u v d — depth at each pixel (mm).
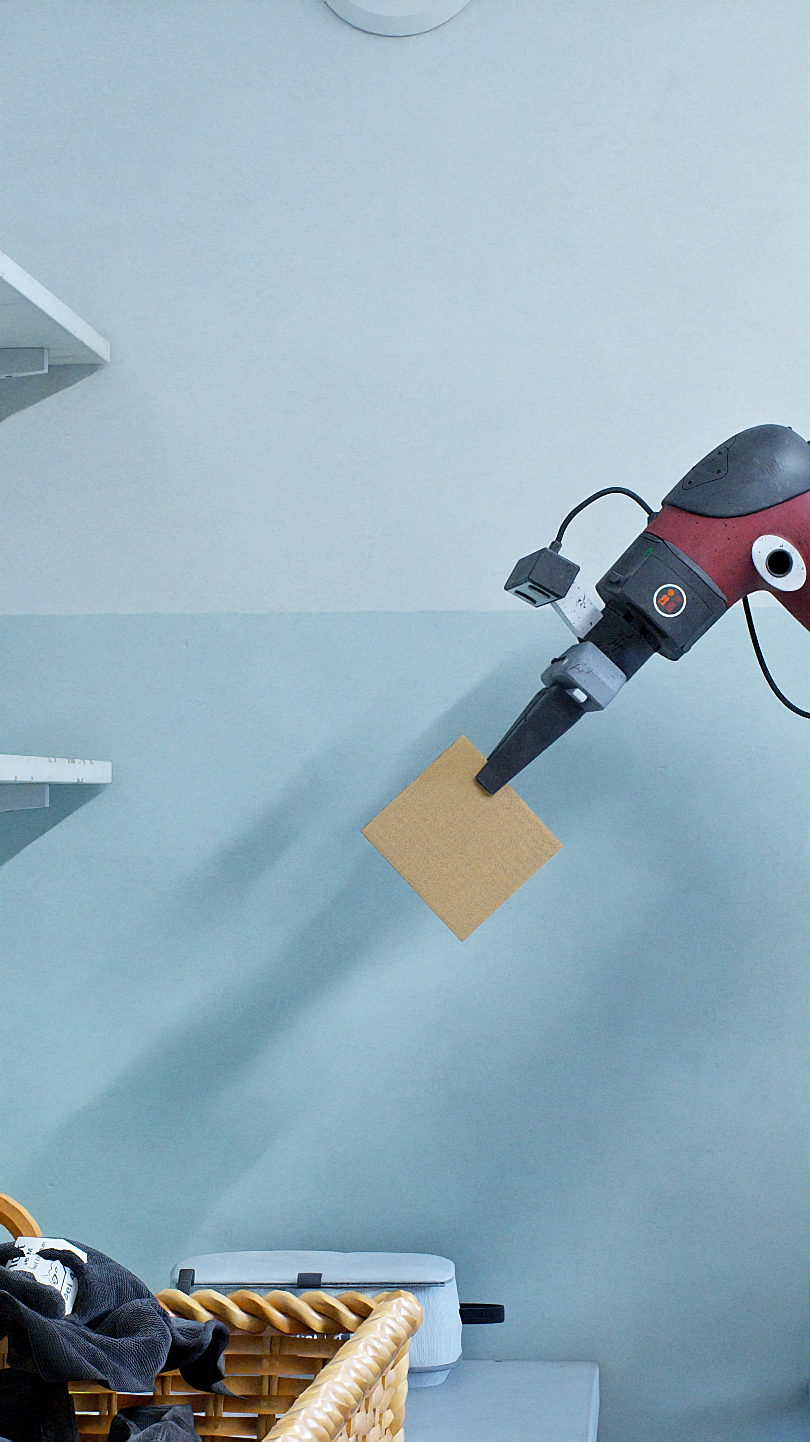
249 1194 2515
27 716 2537
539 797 2504
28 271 2545
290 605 2523
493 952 2504
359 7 2515
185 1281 2344
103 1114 2526
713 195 2503
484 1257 2499
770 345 2497
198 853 2524
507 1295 2497
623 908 2497
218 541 2528
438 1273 2379
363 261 2524
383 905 2512
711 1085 2488
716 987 2490
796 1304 2480
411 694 2514
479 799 2215
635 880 2497
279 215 2530
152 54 2541
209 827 2524
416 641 2514
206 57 2537
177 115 2538
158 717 2529
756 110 2502
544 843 2220
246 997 2519
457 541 2513
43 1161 2529
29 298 2200
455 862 2213
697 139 2505
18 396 2544
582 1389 2366
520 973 2502
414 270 2521
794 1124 2483
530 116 2516
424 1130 2505
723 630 2495
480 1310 2410
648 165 2508
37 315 2273
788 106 2500
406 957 2509
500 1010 2503
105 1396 1188
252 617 2525
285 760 2520
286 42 2533
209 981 2521
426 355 2518
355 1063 2511
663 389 2503
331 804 2517
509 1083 2501
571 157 2513
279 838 2519
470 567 2512
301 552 2523
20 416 2543
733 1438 2481
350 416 2522
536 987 2501
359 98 2527
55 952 2532
